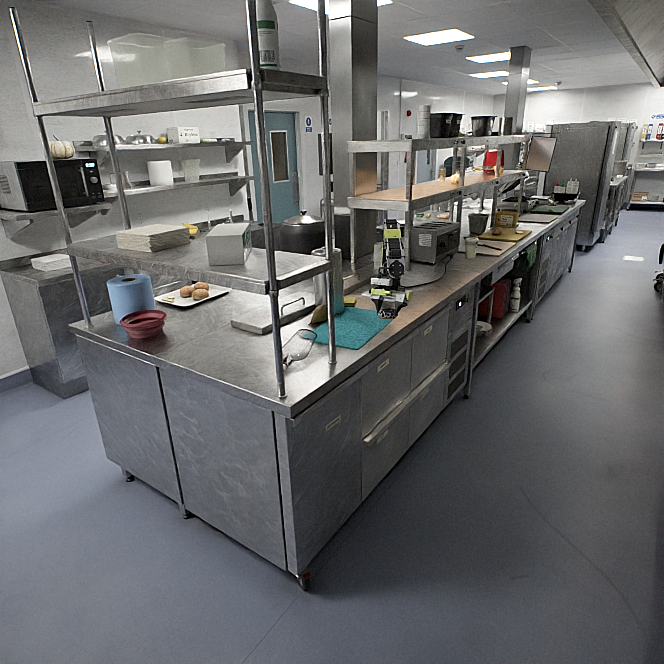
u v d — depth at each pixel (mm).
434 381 2470
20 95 3179
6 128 3150
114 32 3602
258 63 1154
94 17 3465
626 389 3222
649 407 3003
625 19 2603
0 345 3373
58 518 2266
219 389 1642
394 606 1782
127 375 2012
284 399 1491
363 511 2243
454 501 2285
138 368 1935
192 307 2370
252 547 1872
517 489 2348
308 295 2382
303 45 4903
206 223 4652
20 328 3391
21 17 3100
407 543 2057
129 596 1859
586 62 6799
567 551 1990
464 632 1680
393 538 2085
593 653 1598
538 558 1962
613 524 2119
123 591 1881
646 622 1693
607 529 2094
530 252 3854
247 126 5314
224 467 1799
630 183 10632
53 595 1874
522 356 3753
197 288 2585
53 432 2959
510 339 4073
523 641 1643
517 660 1585
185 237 1913
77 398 3354
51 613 1802
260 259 1618
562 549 2001
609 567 1911
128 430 2185
